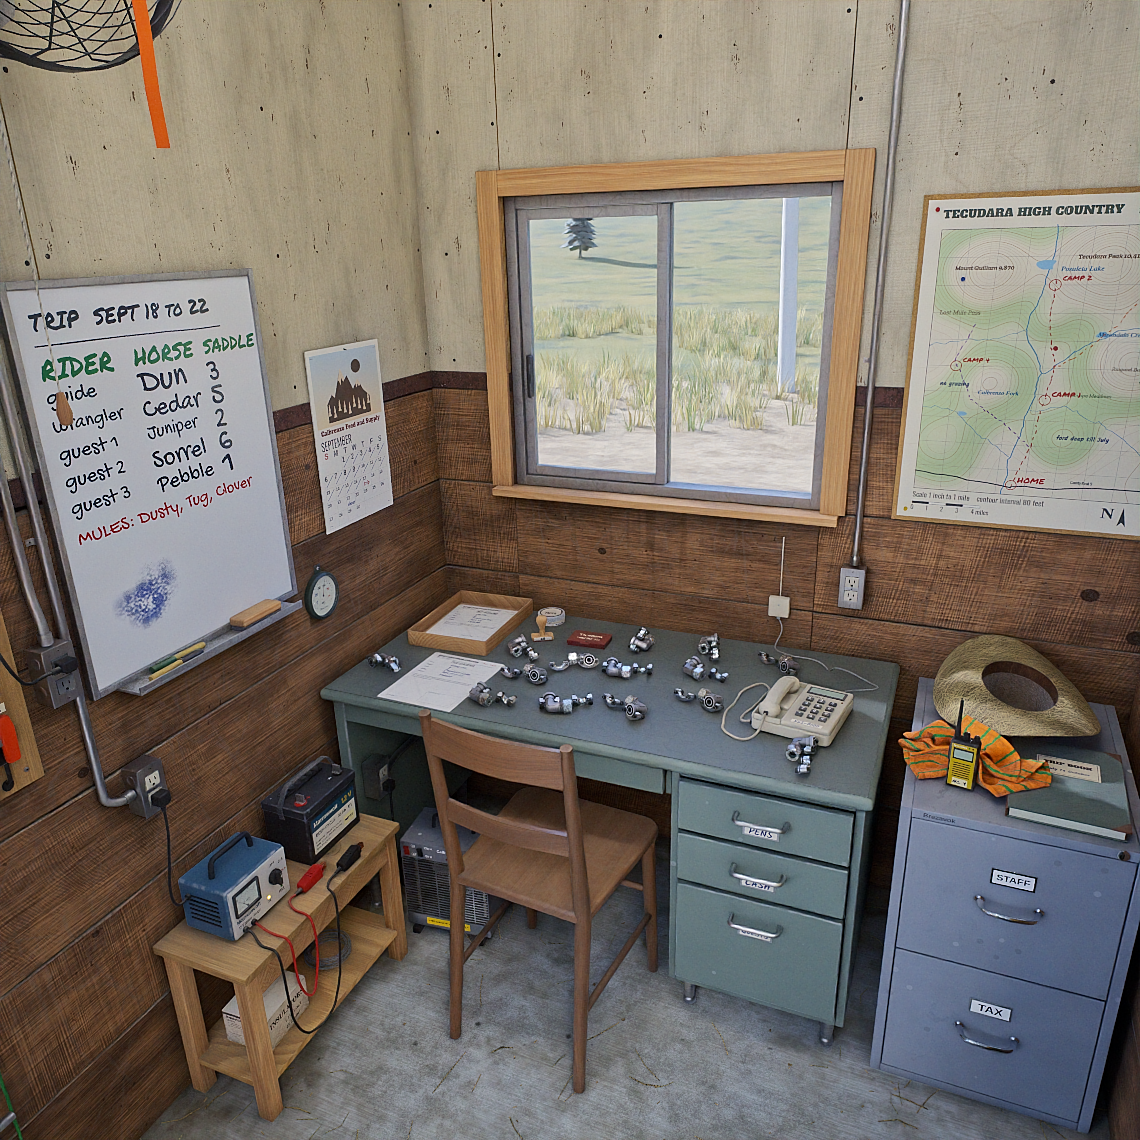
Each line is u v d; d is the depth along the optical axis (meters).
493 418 2.649
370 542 2.512
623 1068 2.115
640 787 2.052
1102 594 2.171
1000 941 1.864
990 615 2.291
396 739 2.623
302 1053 2.177
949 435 2.180
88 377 1.631
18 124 1.475
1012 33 1.883
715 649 2.445
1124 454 2.048
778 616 2.495
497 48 2.309
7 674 1.546
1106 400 2.027
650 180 2.252
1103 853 1.719
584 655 2.425
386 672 2.418
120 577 1.744
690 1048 2.163
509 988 2.350
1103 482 2.083
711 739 2.056
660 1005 2.286
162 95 1.722
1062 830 1.762
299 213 2.103
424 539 2.771
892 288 2.132
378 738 2.535
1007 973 1.882
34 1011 1.694
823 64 2.036
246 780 2.158
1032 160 1.942
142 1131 1.980
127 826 1.846
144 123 1.693
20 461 1.528
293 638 2.257
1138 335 1.963
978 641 2.225
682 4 2.109
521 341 2.582
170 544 1.848
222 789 2.086
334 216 2.217
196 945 1.944
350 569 2.441
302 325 2.156
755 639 2.569
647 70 2.186
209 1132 1.988
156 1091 2.005
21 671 1.595
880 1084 2.059
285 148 2.037
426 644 2.557
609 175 2.288
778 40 2.056
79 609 1.664
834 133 2.073
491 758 1.828
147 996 1.948
